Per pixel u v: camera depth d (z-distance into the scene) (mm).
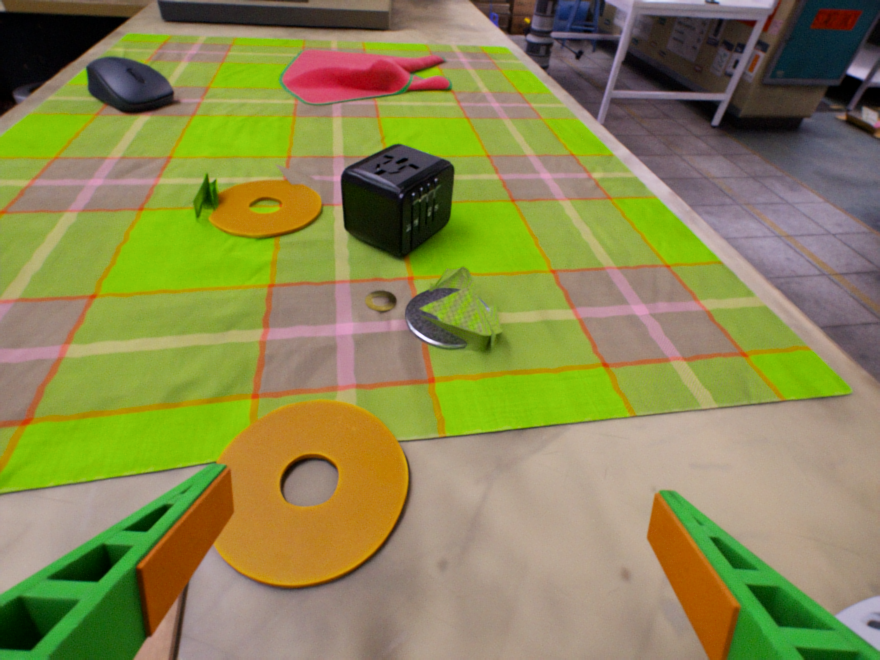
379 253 341
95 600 76
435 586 184
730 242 2181
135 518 96
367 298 302
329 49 718
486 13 4696
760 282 349
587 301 317
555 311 307
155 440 220
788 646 73
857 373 286
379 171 315
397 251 327
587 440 238
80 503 198
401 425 235
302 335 276
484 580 187
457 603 180
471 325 284
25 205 355
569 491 217
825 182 2741
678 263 358
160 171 407
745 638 80
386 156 334
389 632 172
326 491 209
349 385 251
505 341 282
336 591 180
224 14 774
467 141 499
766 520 213
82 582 79
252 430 223
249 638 167
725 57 3307
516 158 476
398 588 182
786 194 2591
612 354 282
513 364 270
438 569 188
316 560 185
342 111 537
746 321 313
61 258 312
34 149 420
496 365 268
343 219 340
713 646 87
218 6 766
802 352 295
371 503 202
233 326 277
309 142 470
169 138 455
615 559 196
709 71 3459
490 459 226
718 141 3104
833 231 2323
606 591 187
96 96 504
